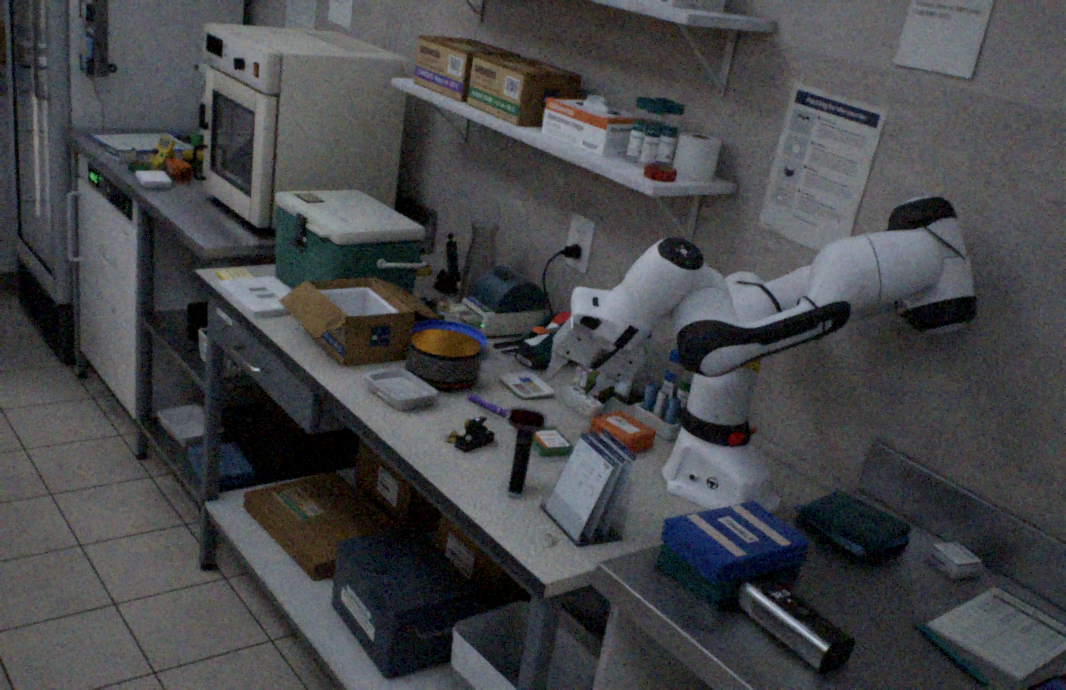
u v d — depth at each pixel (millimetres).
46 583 2878
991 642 1621
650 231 2416
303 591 2636
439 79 2635
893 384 1965
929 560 1828
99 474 3408
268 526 2833
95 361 3787
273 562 2727
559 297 2705
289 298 2378
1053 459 1745
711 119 2231
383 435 2037
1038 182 1707
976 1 1748
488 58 2477
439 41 2626
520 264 2816
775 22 2065
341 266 2481
